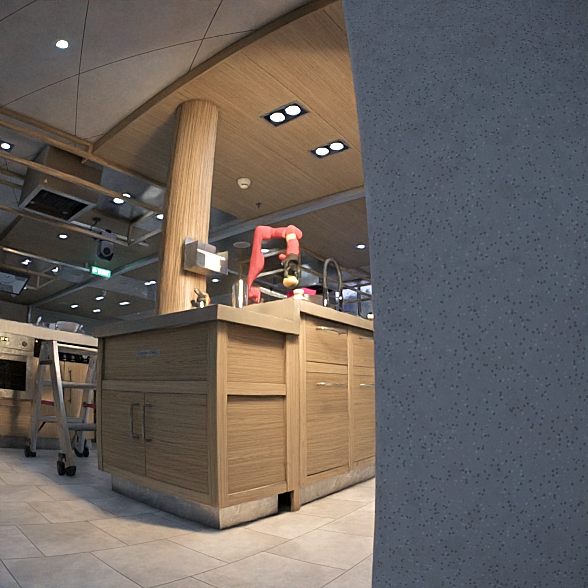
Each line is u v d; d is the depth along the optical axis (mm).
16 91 2420
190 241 2497
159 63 2464
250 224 4936
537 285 89
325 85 2644
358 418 2179
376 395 111
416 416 103
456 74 109
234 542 1237
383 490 104
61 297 8623
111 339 1903
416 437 102
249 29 2225
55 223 3997
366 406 2268
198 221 2592
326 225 5130
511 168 97
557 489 77
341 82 2606
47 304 9329
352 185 4112
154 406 1606
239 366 1536
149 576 888
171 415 1535
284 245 5814
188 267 2405
